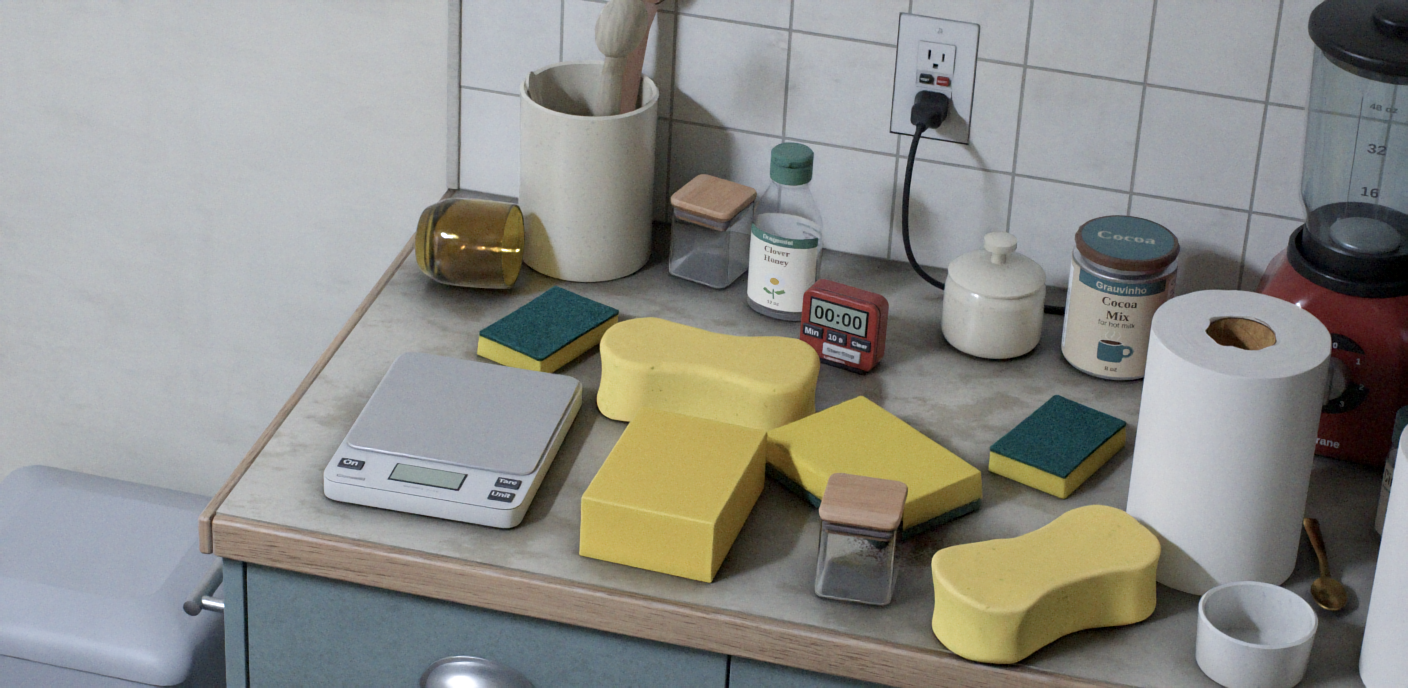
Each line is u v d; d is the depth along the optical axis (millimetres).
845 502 2427
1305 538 2566
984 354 2785
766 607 2441
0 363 3275
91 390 3262
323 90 3021
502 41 2942
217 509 2524
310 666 2580
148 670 2973
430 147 3021
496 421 2614
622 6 2711
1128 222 2776
